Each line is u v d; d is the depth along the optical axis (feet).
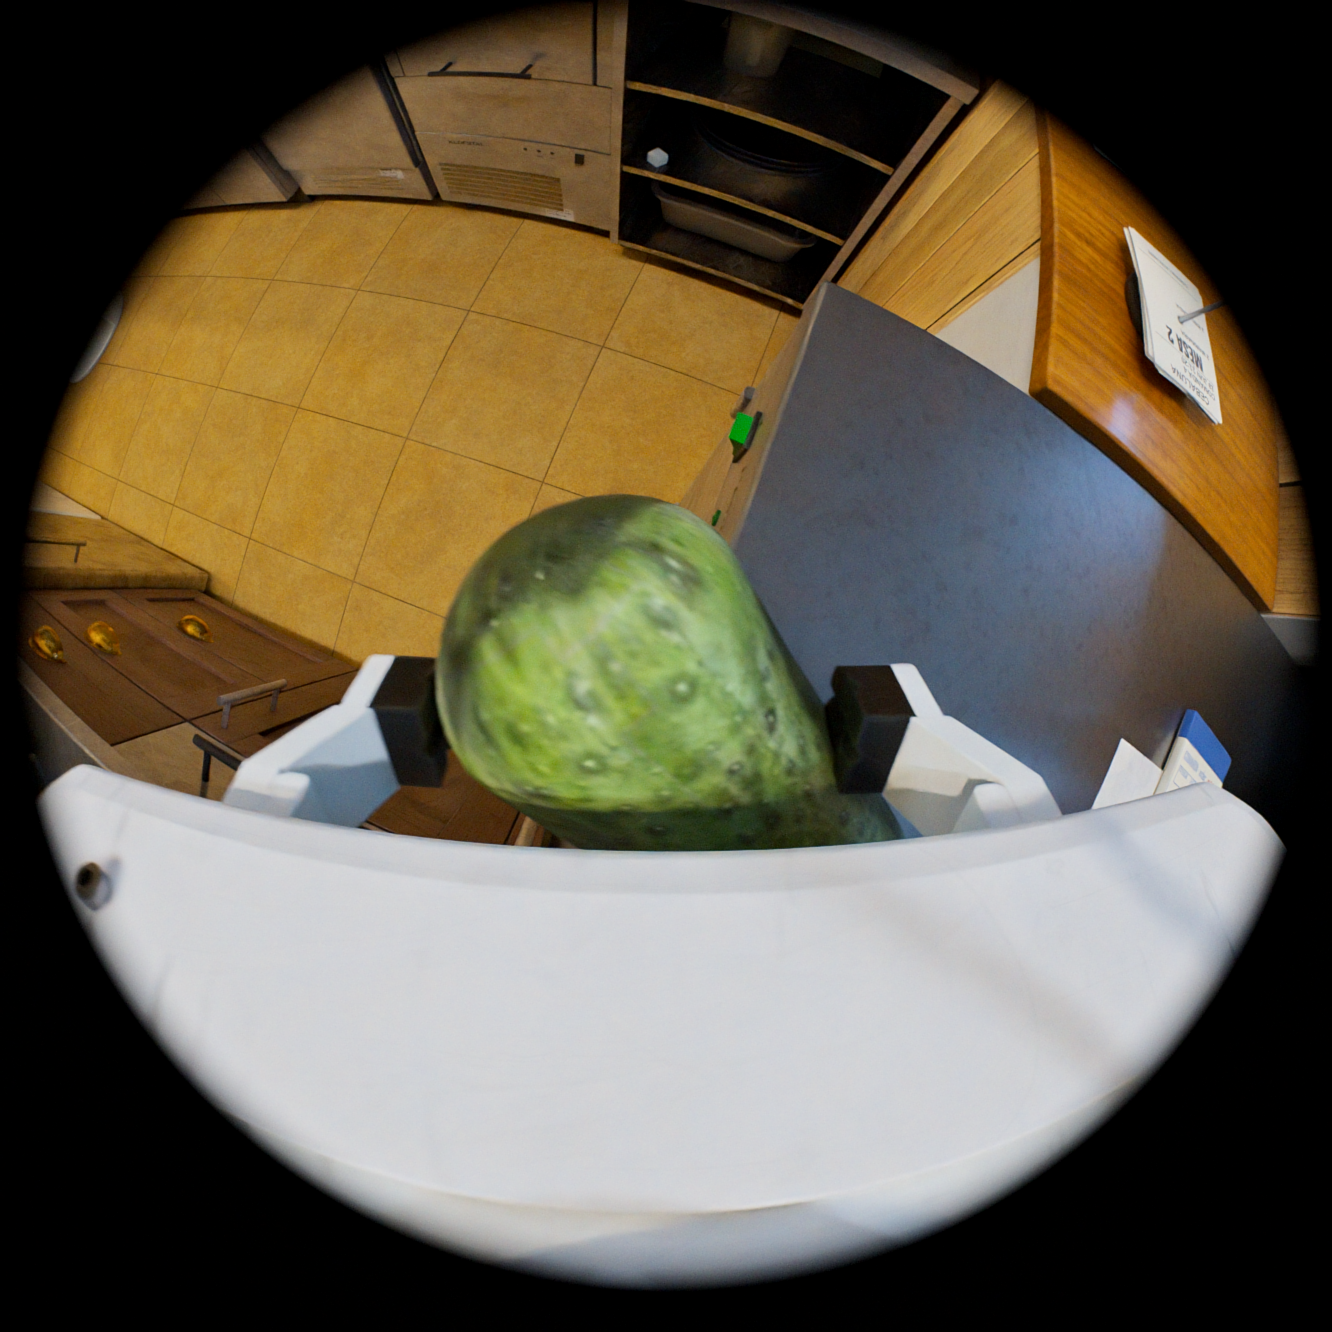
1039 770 0.803
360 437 3.785
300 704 2.500
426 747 0.303
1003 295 0.981
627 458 3.968
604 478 3.964
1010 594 0.777
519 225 3.755
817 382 0.733
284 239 3.530
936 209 1.547
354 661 3.893
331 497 3.796
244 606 3.777
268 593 3.793
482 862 0.178
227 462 3.673
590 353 3.892
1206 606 0.829
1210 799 0.186
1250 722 0.875
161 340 3.456
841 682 0.331
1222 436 0.781
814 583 0.750
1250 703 0.870
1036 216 0.843
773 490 0.738
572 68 1.847
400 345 3.757
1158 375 0.753
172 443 3.585
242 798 0.211
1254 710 0.875
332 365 3.712
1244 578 0.821
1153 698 0.823
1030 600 0.781
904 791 0.307
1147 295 0.671
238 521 3.724
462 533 3.907
